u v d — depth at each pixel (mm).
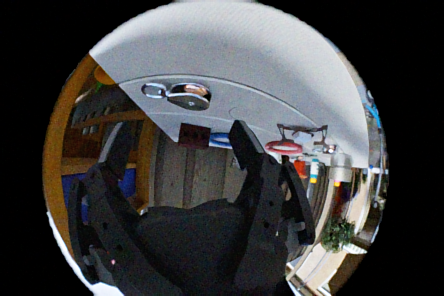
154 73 70
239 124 74
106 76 149
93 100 381
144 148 349
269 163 57
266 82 77
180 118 206
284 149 340
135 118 350
